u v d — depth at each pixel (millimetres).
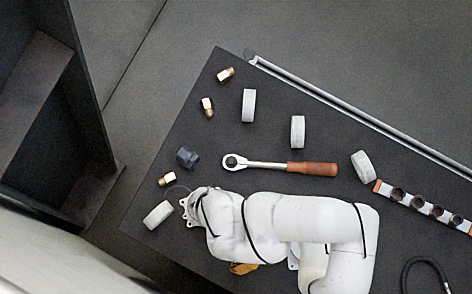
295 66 3237
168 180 2239
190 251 2260
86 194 3256
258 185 2252
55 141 2711
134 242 3264
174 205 2264
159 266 3257
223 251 1865
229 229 1858
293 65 3238
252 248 1811
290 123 2249
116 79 3275
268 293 2247
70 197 3260
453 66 3203
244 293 2251
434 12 3210
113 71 3276
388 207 2232
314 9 3236
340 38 3229
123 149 3270
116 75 3275
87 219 3255
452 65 3204
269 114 2252
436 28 3209
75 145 2965
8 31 1896
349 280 1760
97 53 3281
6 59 1973
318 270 1957
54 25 1953
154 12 3270
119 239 3267
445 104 3204
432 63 3208
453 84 3203
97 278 1757
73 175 3171
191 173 2262
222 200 1852
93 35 3282
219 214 1849
